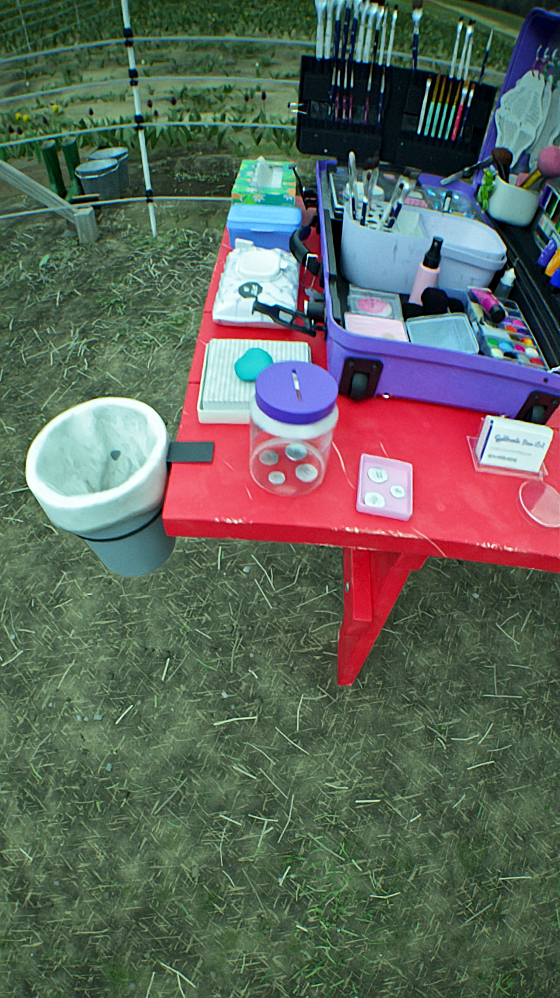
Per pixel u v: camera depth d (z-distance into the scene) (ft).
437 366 1.554
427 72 1.585
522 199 1.672
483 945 3.247
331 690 3.903
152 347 5.233
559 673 3.967
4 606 4.100
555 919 3.288
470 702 3.879
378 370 1.605
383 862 3.477
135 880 3.417
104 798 3.610
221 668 3.951
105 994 3.123
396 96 1.744
